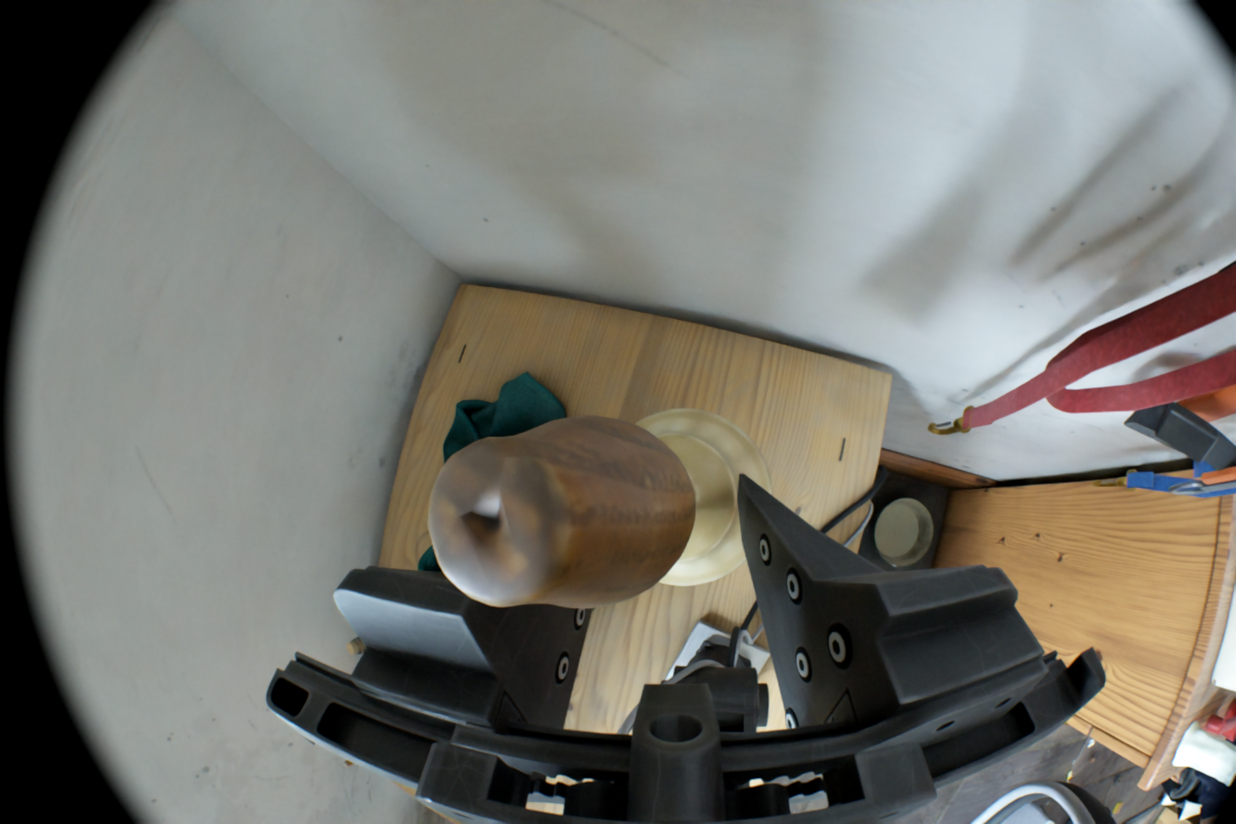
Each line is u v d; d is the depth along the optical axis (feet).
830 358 1.315
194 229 0.425
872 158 0.533
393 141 0.701
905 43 0.304
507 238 1.174
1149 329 0.296
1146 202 0.263
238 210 0.542
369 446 1.333
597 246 1.119
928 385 1.363
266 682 0.764
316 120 0.575
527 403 1.286
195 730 0.366
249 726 0.617
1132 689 0.646
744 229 0.864
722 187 0.740
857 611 0.175
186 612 0.489
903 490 3.104
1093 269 0.469
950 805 2.341
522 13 0.375
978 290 0.736
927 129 0.425
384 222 1.104
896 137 0.468
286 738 0.781
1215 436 0.270
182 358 0.495
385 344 1.306
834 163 0.579
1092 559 1.230
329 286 0.968
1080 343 0.520
